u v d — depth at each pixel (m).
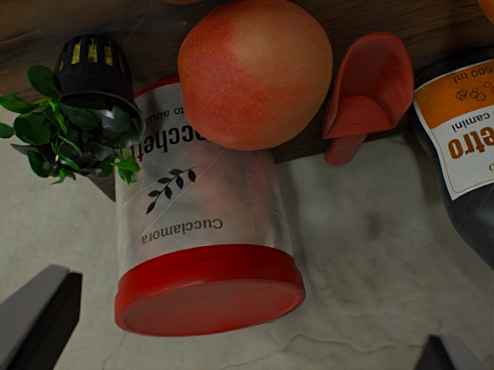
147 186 0.276
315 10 0.279
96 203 0.464
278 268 0.258
